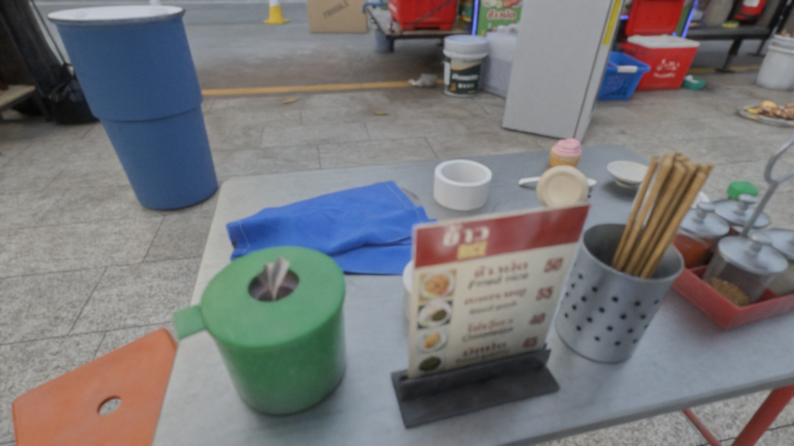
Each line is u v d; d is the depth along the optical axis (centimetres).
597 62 201.6
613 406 41.2
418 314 34.6
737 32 330.8
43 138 223.1
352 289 54.7
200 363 44.8
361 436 38.4
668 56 295.5
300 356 35.5
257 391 37.6
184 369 44.2
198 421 39.4
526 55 215.2
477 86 291.8
